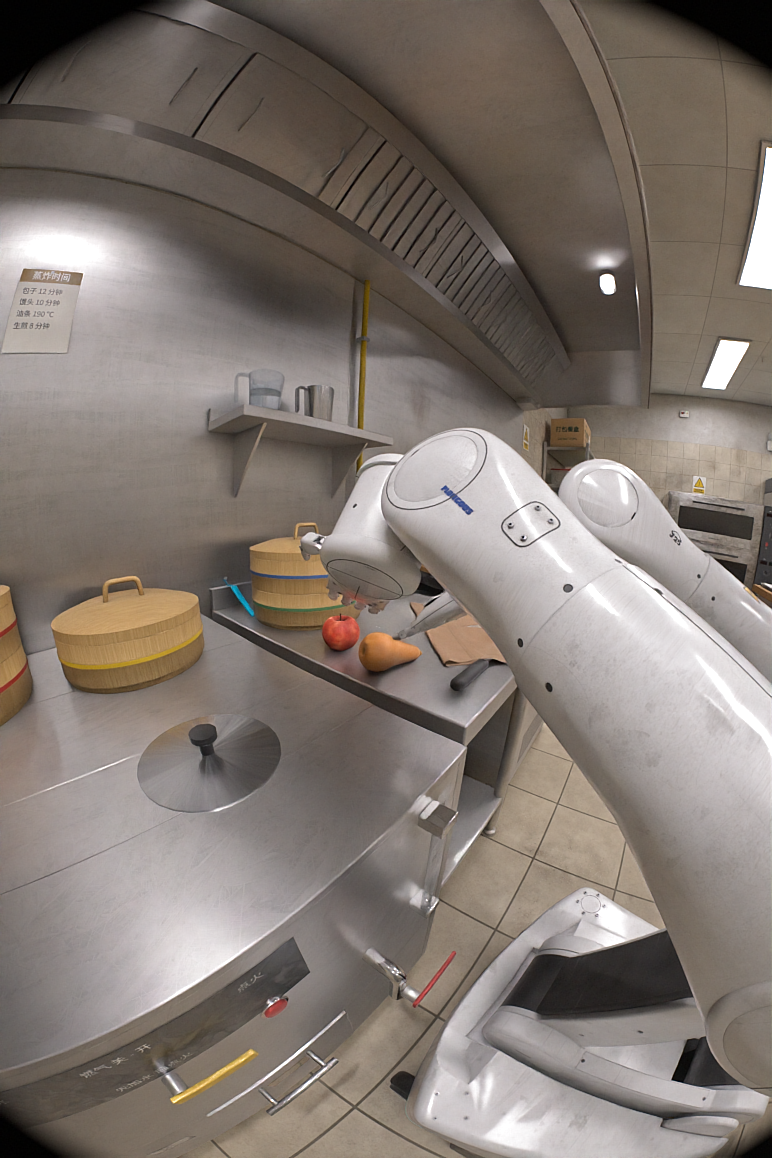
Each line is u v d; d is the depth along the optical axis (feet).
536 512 0.475
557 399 7.581
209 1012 0.396
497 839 3.350
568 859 2.972
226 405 2.531
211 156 1.087
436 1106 0.504
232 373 2.479
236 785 0.975
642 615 0.337
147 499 2.214
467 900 2.624
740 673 0.259
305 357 3.007
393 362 4.027
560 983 0.924
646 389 5.326
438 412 5.071
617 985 0.676
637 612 0.342
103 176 0.814
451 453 0.604
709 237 2.507
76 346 1.428
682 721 0.263
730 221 1.909
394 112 1.370
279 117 1.040
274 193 1.662
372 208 2.297
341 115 1.206
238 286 2.208
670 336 6.205
